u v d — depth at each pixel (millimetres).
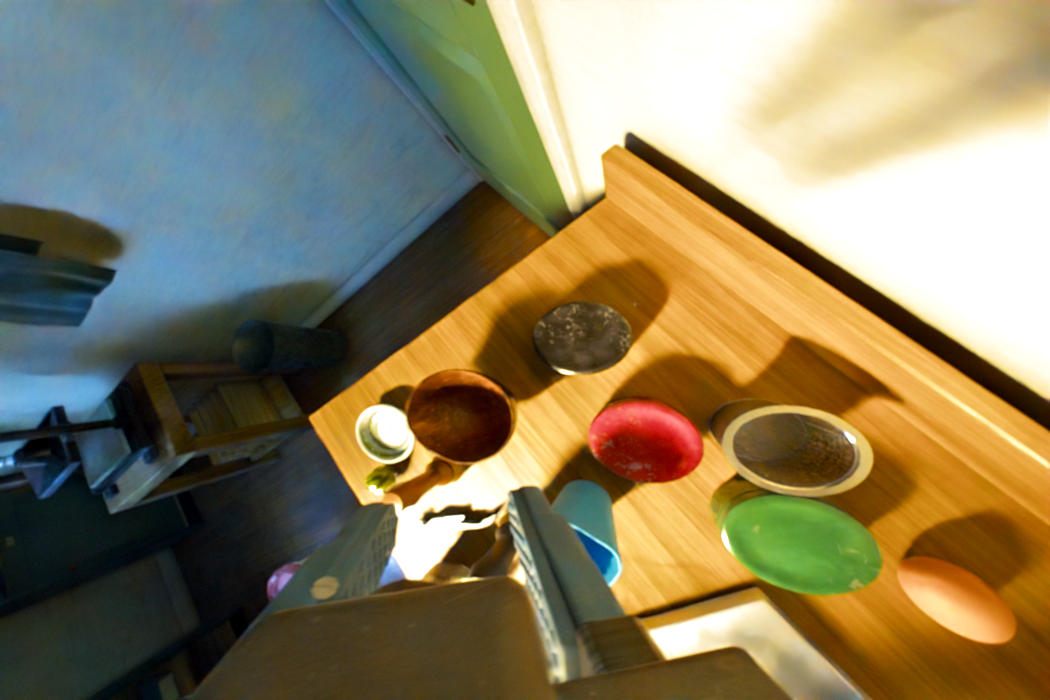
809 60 118
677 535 274
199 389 1446
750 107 152
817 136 139
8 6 489
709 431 266
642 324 288
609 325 260
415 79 699
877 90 111
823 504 206
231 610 1935
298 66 718
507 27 227
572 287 314
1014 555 200
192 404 1533
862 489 229
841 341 199
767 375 251
